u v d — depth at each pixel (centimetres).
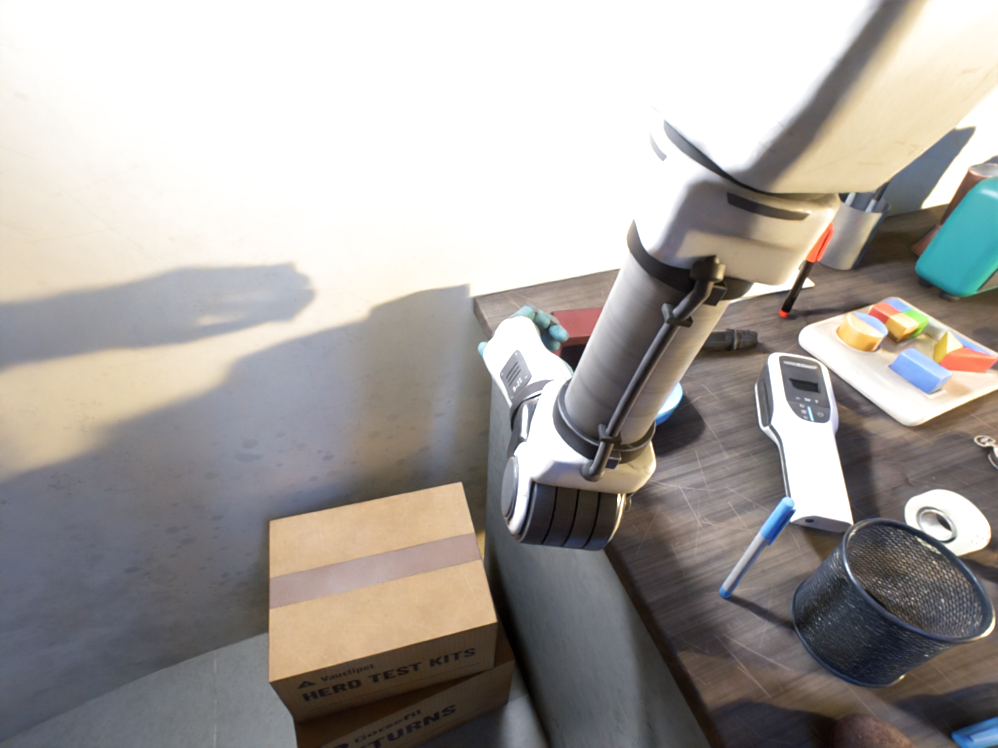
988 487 61.1
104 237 56.4
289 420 81.4
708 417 65.4
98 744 105.6
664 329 26.0
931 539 44.5
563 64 61.7
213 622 108.6
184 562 93.7
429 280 74.1
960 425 67.1
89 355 63.9
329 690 81.0
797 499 52.6
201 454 79.5
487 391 93.3
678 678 47.1
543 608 88.9
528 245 76.3
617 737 70.6
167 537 88.2
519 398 46.5
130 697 109.8
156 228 57.5
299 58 52.2
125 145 52.0
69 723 107.8
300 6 49.8
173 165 54.3
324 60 53.1
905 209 102.9
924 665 48.0
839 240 85.8
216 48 49.7
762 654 47.4
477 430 99.3
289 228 62.5
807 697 45.4
